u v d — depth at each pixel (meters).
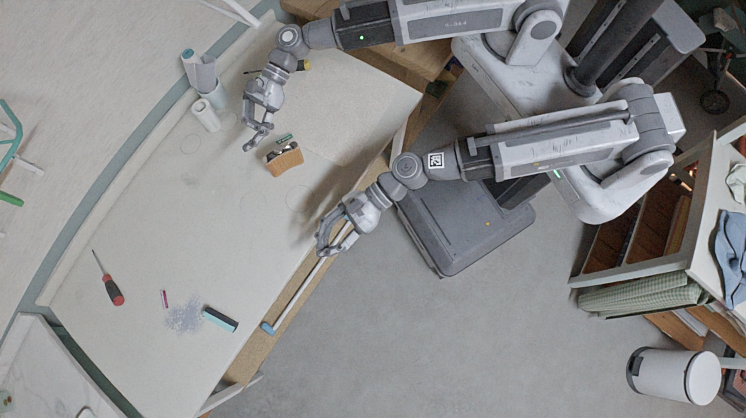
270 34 1.047
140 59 0.726
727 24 1.573
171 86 0.873
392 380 1.542
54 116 0.591
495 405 1.503
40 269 0.736
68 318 0.788
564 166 0.598
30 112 0.531
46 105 0.559
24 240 0.652
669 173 1.268
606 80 0.689
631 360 1.533
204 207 0.882
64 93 0.586
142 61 0.735
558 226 1.752
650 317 1.483
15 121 0.407
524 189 1.253
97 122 0.712
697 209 0.952
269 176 0.907
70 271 0.826
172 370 0.764
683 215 1.182
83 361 0.822
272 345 1.302
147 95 0.813
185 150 0.929
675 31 0.498
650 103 0.489
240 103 0.971
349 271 1.684
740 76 2.092
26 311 0.733
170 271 0.834
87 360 0.843
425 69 0.949
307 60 0.975
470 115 1.930
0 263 0.602
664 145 0.469
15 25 0.408
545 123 0.566
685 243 0.942
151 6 0.660
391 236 1.733
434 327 1.612
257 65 1.010
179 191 0.895
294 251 0.853
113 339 0.778
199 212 0.878
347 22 0.639
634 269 1.159
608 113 0.499
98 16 0.557
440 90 1.750
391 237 1.732
